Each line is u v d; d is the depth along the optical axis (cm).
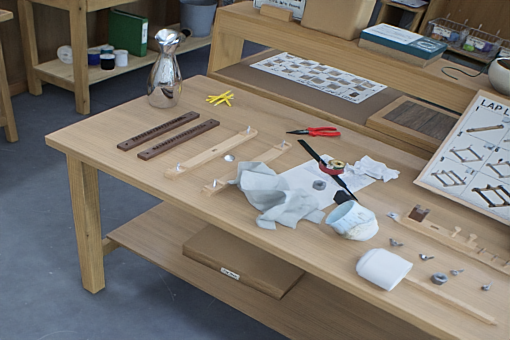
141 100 156.6
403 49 130.7
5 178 254.6
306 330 166.6
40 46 317.0
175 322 199.4
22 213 237.1
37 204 242.1
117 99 317.0
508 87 120.3
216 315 203.1
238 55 178.3
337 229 113.7
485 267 114.6
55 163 265.6
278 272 174.6
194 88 164.5
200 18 328.5
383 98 170.4
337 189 130.8
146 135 139.8
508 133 118.5
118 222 236.7
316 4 137.8
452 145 126.0
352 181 133.7
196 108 155.1
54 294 205.1
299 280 180.9
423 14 266.1
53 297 204.0
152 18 371.3
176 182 128.3
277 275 173.6
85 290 207.6
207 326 199.1
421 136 148.5
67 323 195.8
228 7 154.4
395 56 133.9
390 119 154.0
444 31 264.5
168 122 145.7
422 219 119.3
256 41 154.3
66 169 262.5
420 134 149.3
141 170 130.9
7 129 269.7
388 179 134.2
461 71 133.0
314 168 136.4
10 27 289.8
